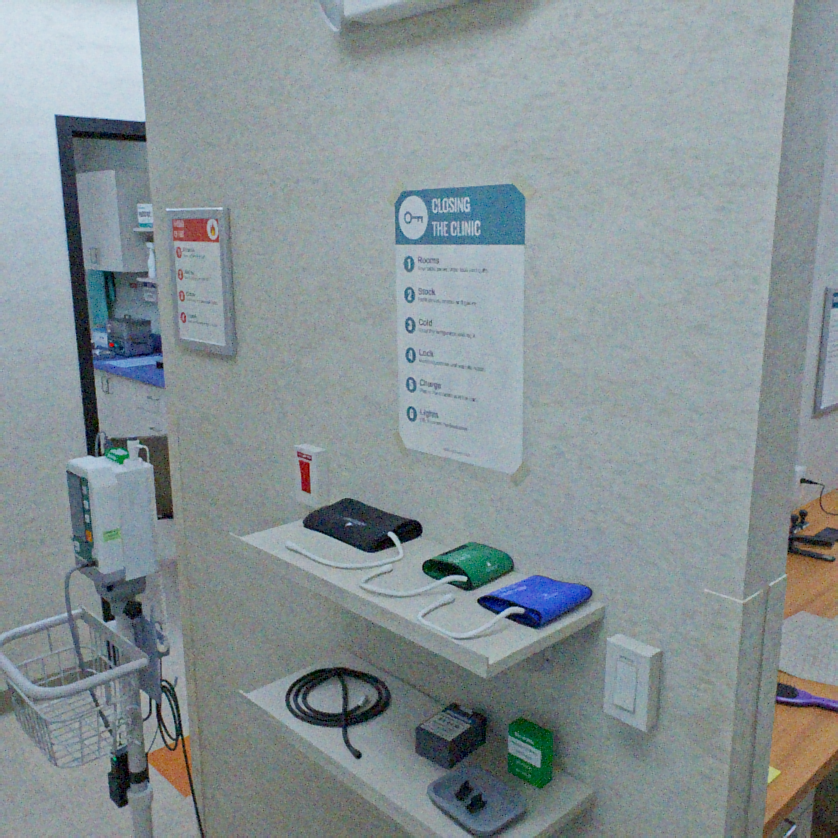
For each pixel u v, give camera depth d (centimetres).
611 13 107.6
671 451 111.2
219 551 204.8
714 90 99.6
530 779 130.6
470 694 147.3
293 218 162.5
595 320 116.5
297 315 166.5
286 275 167.0
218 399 193.7
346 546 145.3
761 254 98.6
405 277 142.4
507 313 127.5
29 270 300.6
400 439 149.8
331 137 150.6
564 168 116.3
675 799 119.6
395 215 141.8
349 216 150.5
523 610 115.9
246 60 165.3
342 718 145.7
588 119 112.4
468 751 137.5
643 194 108.3
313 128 153.9
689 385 107.9
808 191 101.7
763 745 119.0
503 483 133.8
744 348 101.9
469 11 123.9
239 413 188.1
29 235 298.8
